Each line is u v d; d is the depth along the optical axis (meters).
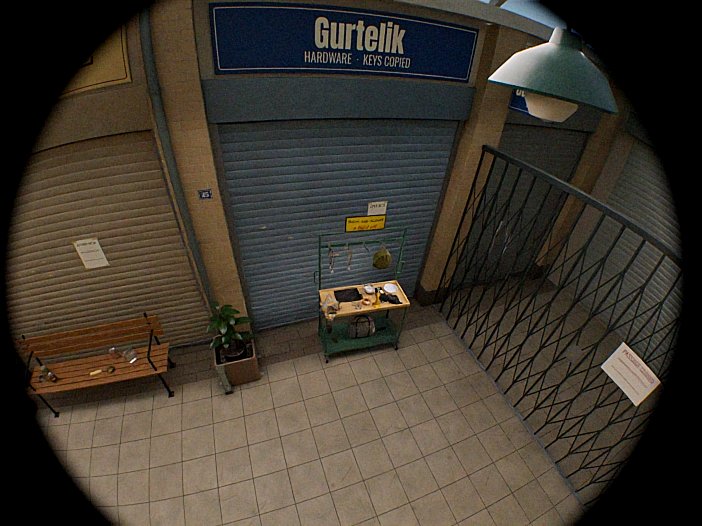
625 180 3.383
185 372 3.170
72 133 1.729
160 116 1.749
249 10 1.689
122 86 1.720
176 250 2.656
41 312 2.493
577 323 4.081
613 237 3.706
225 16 1.666
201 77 1.873
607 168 3.607
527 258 4.732
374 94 2.304
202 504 2.204
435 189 3.213
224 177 2.382
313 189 2.745
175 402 2.888
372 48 2.083
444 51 2.248
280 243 2.988
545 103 0.642
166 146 1.872
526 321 4.073
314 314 3.832
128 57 1.617
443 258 3.689
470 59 2.351
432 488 2.419
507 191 3.604
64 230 2.166
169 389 2.894
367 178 2.856
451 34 2.171
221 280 2.795
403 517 2.236
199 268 2.546
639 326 3.499
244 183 2.491
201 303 3.121
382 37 2.051
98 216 2.214
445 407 3.034
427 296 4.077
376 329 3.619
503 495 2.360
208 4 1.601
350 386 3.177
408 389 3.183
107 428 2.583
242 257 2.941
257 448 2.616
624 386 1.864
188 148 2.001
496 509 2.271
